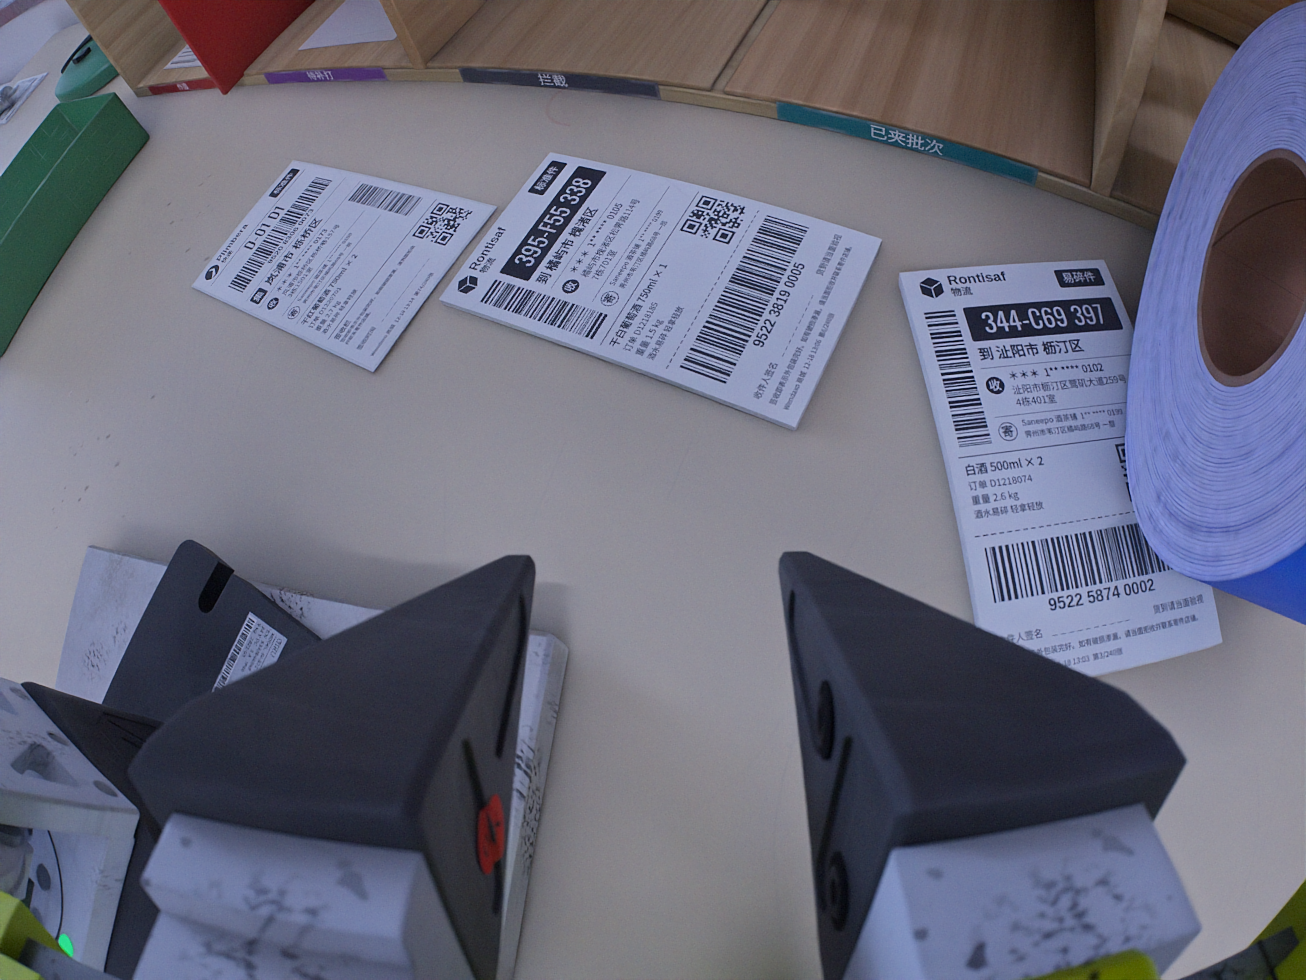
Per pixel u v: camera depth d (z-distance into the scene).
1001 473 0.202
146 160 0.371
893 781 0.052
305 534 0.241
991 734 0.056
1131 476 0.184
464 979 0.057
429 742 0.058
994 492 0.200
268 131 0.343
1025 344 0.215
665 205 0.261
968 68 0.258
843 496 0.214
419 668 0.071
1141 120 0.236
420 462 0.243
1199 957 0.140
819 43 0.275
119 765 0.140
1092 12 0.267
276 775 0.051
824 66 0.269
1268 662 0.168
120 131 0.357
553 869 0.188
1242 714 0.165
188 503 0.256
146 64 0.408
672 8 0.301
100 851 0.114
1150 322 0.191
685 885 0.181
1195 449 0.149
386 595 0.227
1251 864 0.146
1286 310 0.152
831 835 0.073
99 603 0.227
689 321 0.240
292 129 0.338
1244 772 0.158
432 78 0.324
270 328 0.281
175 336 0.294
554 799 0.196
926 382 0.220
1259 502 0.115
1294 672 0.164
